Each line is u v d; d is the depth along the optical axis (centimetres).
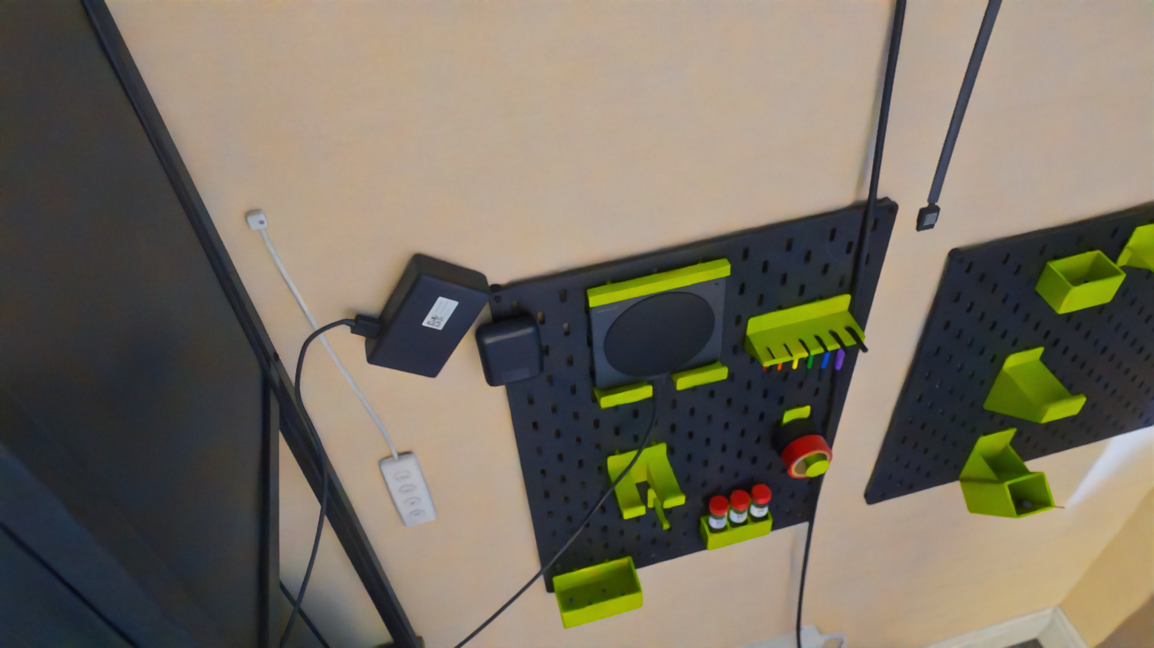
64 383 29.7
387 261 60.9
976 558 134.5
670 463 87.9
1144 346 97.3
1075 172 74.3
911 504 113.7
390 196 57.1
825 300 75.1
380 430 72.6
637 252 66.9
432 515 83.1
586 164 59.5
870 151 65.9
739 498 93.7
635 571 98.2
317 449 67.6
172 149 47.5
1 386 25.0
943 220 74.1
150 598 31.7
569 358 73.8
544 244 63.7
